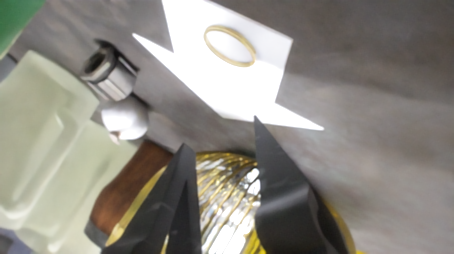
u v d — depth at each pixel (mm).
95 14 241
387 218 302
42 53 432
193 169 192
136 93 366
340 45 142
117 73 281
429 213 244
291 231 111
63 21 287
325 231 145
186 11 178
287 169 137
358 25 127
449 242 273
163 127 437
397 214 280
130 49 266
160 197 167
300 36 151
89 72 284
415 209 251
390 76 142
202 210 272
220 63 210
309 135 237
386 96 155
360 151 217
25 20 123
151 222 157
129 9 209
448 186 195
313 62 163
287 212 114
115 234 310
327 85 173
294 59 169
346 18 127
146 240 149
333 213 308
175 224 181
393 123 171
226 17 165
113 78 280
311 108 203
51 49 391
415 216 263
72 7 251
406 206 255
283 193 129
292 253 114
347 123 196
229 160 314
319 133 226
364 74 150
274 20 151
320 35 144
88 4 232
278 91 206
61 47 361
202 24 182
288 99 208
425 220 259
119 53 286
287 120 231
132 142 691
